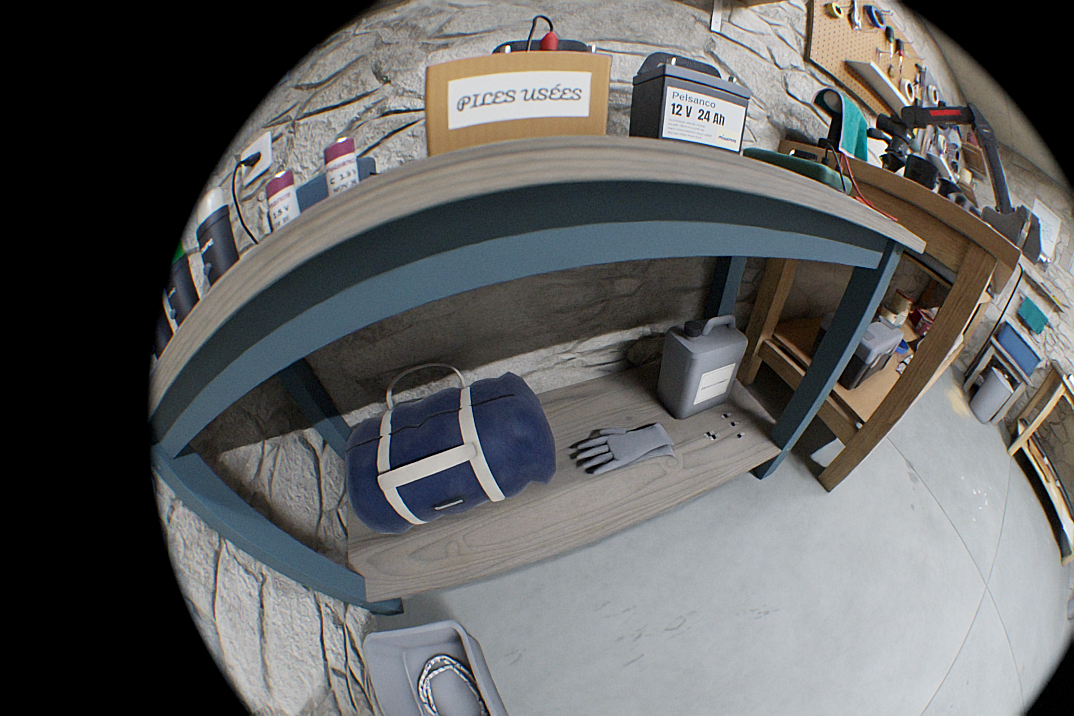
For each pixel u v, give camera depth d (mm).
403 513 438
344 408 554
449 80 71
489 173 102
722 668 525
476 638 521
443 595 575
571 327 764
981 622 423
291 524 315
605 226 191
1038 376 861
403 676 383
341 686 211
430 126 90
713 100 291
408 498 432
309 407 421
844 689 439
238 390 90
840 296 1228
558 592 634
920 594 586
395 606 490
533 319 695
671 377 757
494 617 567
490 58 72
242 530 133
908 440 1048
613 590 651
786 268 789
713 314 868
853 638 539
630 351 921
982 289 287
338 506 524
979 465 963
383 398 611
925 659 424
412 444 455
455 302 564
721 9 200
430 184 91
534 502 624
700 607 632
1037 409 909
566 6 162
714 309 856
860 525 779
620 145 117
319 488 461
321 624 271
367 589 412
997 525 700
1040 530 585
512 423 524
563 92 112
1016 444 960
